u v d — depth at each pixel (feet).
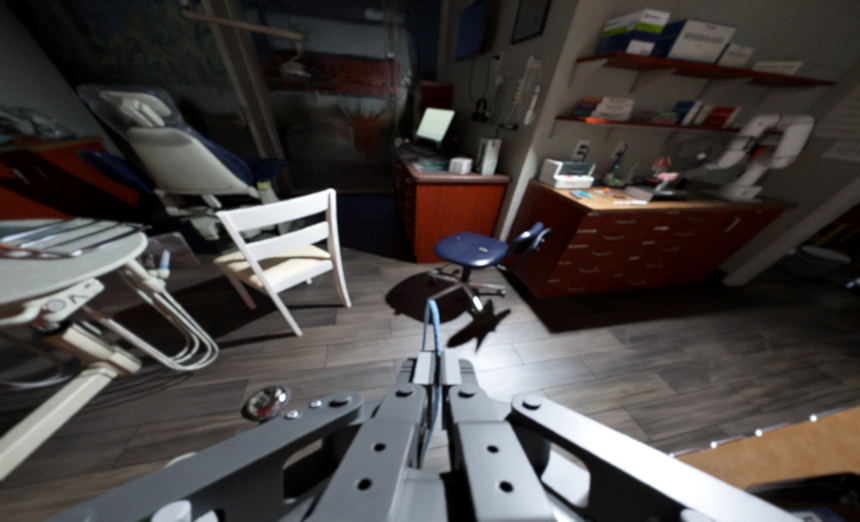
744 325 5.538
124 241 2.403
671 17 3.770
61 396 2.719
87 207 6.018
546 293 5.350
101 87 3.614
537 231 3.943
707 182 6.028
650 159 5.488
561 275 4.993
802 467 0.994
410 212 6.437
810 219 5.459
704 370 4.461
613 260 4.977
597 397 3.908
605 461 0.190
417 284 6.052
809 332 5.478
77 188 5.853
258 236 7.484
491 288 5.689
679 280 6.096
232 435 3.175
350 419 0.246
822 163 5.267
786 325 5.626
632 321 5.422
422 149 7.511
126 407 3.371
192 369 3.881
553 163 4.565
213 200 5.444
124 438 3.077
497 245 4.936
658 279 5.862
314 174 13.855
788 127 3.845
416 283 6.083
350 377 3.932
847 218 8.214
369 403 0.280
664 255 5.204
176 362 3.638
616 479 0.185
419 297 5.652
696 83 4.529
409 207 6.512
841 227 8.340
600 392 3.981
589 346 4.760
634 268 5.330
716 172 6.127
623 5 3.564
